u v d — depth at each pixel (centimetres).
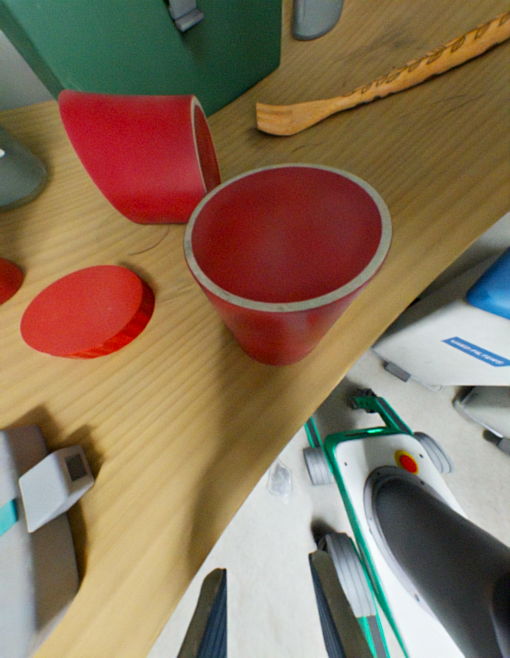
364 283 5.7
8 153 29.6
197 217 7.7
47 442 14.0
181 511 11.6
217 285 6.1
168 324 16.9
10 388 15.9
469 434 85.3
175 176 16.0
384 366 97.8
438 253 17.2
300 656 69.5
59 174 27.8
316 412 91.8
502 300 50.6
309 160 25.1
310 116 27.2
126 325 15.2
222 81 30.4
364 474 50.4
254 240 7.1
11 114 33.4
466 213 18.6
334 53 33.6
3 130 31.8
